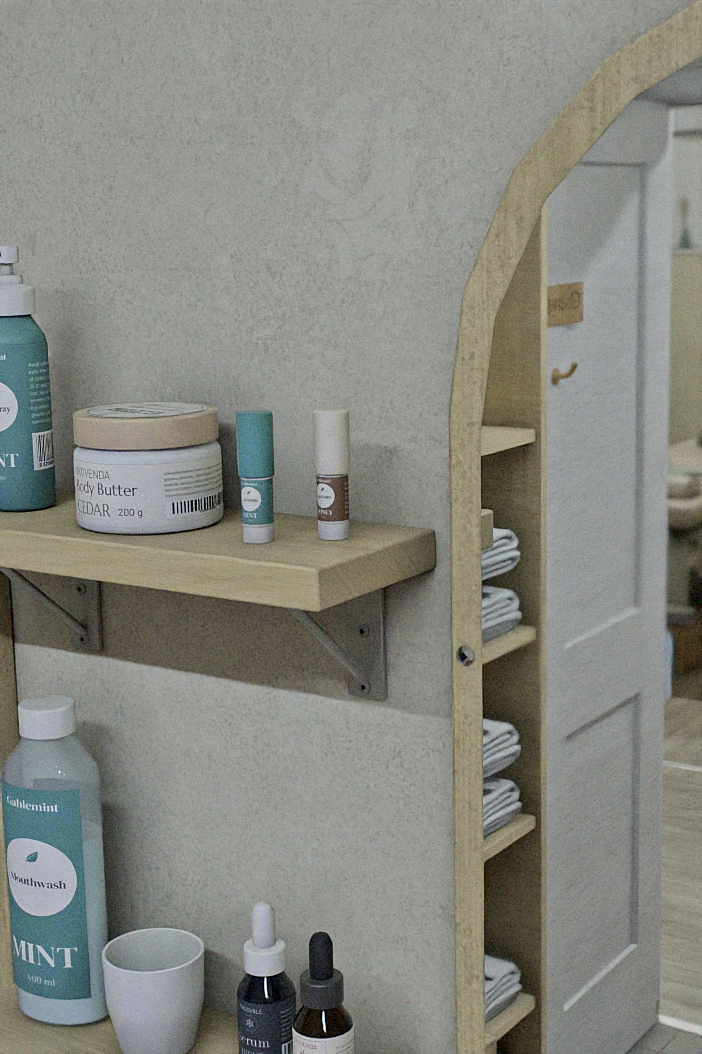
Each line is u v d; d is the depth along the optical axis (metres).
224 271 0.919
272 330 0.908
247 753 0.973
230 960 1.010
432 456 0.864
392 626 0.898
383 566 0.830
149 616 0.997
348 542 0.840
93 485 0.873
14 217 1.002
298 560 0.800
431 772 0.900
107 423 0.861
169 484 0.866
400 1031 0.945
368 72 0.845
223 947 1.012
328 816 0.947
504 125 0.807
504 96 0.804
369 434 0.884
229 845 0.994
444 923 0.914
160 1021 0.946
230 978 1.013
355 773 0.930
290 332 0.901
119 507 0.867
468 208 0.826
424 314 0.852
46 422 0.947
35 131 0.980
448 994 0.921
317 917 0.965
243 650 0.960
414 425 0.867
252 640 0.955
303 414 0.906
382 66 0.840
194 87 0.909
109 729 1.034
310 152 0.873
